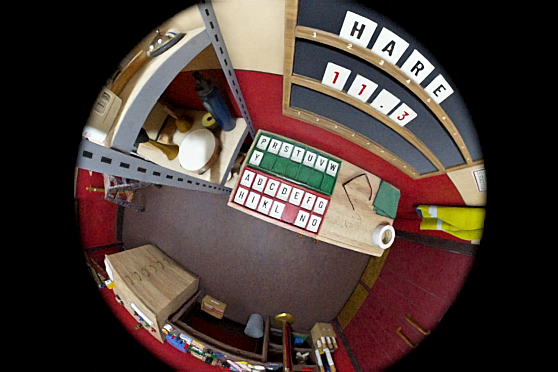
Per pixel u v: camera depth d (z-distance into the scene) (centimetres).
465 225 20.4
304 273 134.2
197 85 25.0
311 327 126.1
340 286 132.0
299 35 12.0
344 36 9.7
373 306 86.5
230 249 136.6
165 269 107.2
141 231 137.1
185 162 44.9
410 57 6.4
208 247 136.6
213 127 50.3
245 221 139.2
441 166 20.7
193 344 53.9
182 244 136.5
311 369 57.8
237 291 131.9
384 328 55.7
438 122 12.8
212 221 139.2
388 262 101.5
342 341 84.2
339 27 8.6
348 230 54.0
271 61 21.2
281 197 54.5
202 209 140.3
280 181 53.4
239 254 136.2
